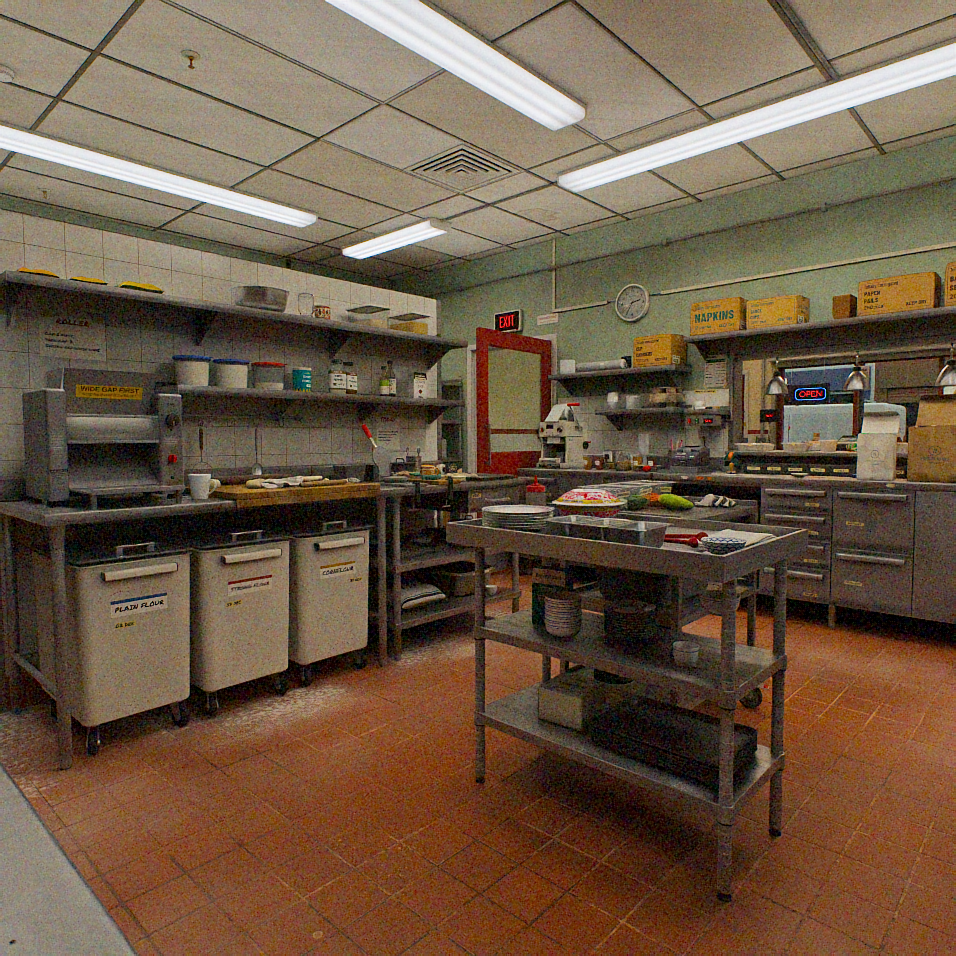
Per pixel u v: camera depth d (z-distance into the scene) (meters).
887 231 4.210
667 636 2.042
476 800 2.084
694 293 5.100
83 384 2.528
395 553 3.353
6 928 0.440
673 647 1.779
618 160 4.170
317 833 1.912
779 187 4.643
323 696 2.931
